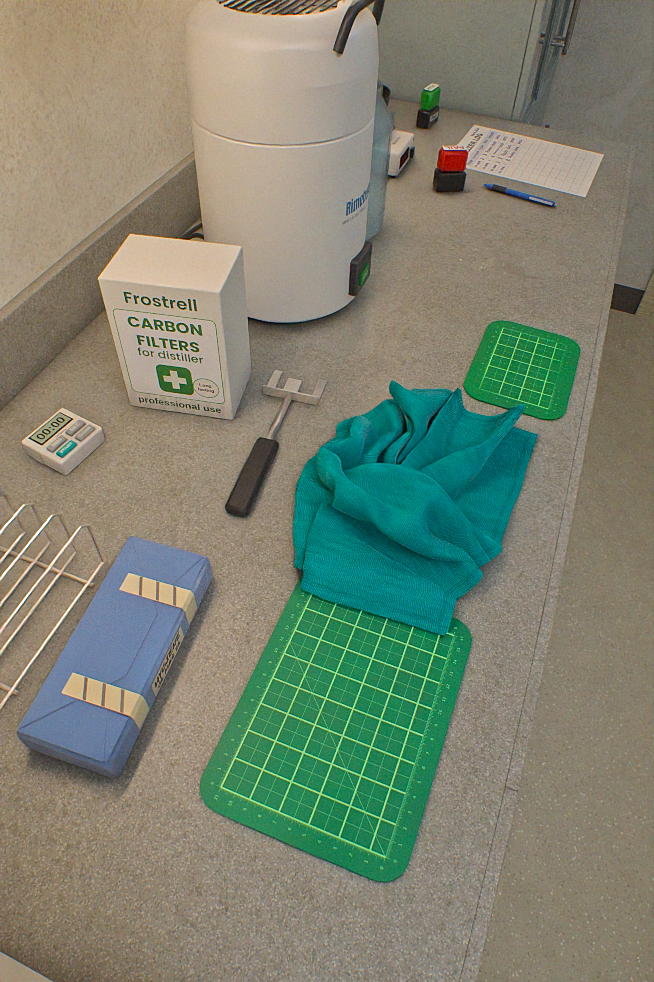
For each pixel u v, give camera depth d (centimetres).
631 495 193.3
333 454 67.3
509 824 51.8
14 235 75.7
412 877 49.2
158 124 94.8
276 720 56.5
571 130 215.0
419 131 136.7
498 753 55.5
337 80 68.6
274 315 89.3
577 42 196.3
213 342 71.2
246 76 67.0
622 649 161.3
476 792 53.4
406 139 122.0
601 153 133.3
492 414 82.0
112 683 54.7
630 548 181.0
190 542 68.5
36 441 73.8
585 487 194.8
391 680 59.2
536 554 68.7
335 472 65.0
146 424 79.2
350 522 68.3
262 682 58.7
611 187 123.3
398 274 101.3
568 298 98.7
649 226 227.5
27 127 72.3
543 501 73.3
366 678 59.2
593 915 124.2
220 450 76.8
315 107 69.5
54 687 54.2
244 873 49.1
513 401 83.3
